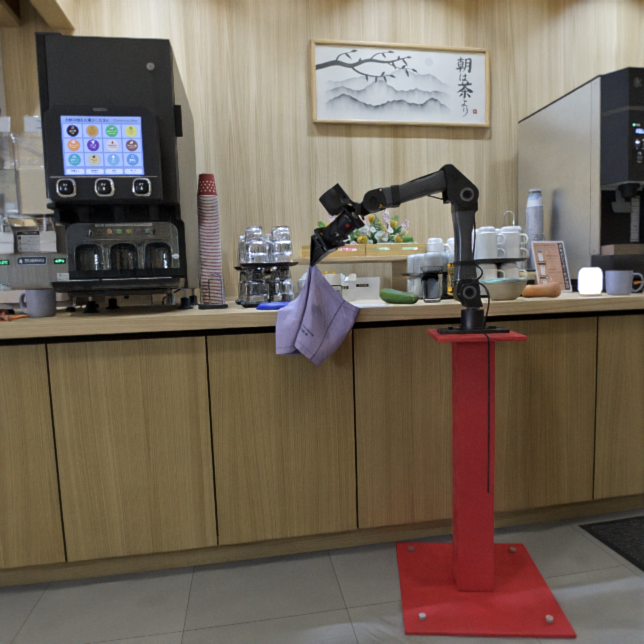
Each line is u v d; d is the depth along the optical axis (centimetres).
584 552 158.1
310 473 155.1
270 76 239.0
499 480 166.7
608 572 146.7
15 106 221.2
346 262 230.8
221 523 151.7
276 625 129.3
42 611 137.0
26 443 139.9
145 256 164.7
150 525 148.0
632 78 189.3
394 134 251.9
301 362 151.5
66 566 151.7
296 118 242.9
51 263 180.1
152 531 148.3
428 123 251.7
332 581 148.0
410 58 248.3
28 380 138.6
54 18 212.3
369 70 245.4
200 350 146.0
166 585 148.2
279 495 154.1
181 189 161.8
